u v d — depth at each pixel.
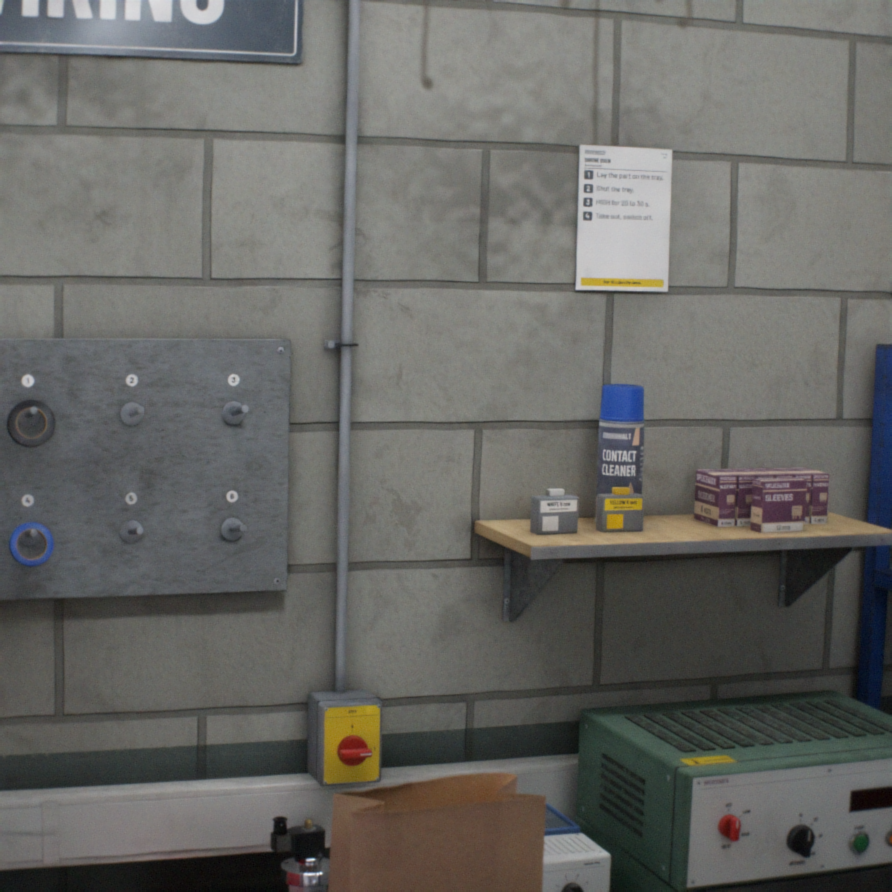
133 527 2.454
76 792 2.479
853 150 2.801
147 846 2.500
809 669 2.879
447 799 2.037
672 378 2.740
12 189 2.389
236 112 2.477
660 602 2.776
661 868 2.412
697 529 2.625
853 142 2.800
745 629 2.832
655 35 2.669
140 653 2.518
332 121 2.523
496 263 2.627
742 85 2.725
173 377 2.472
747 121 2.735
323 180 2.529
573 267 2.667
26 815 2.438
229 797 2.532
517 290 2.642
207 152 2.470
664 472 2.754
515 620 2.694
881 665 2.863
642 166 2.680
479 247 2.616
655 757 2.431
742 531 2.616
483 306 2.628
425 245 2.589
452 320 2.615
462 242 2.606
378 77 2.538
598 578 2.737
